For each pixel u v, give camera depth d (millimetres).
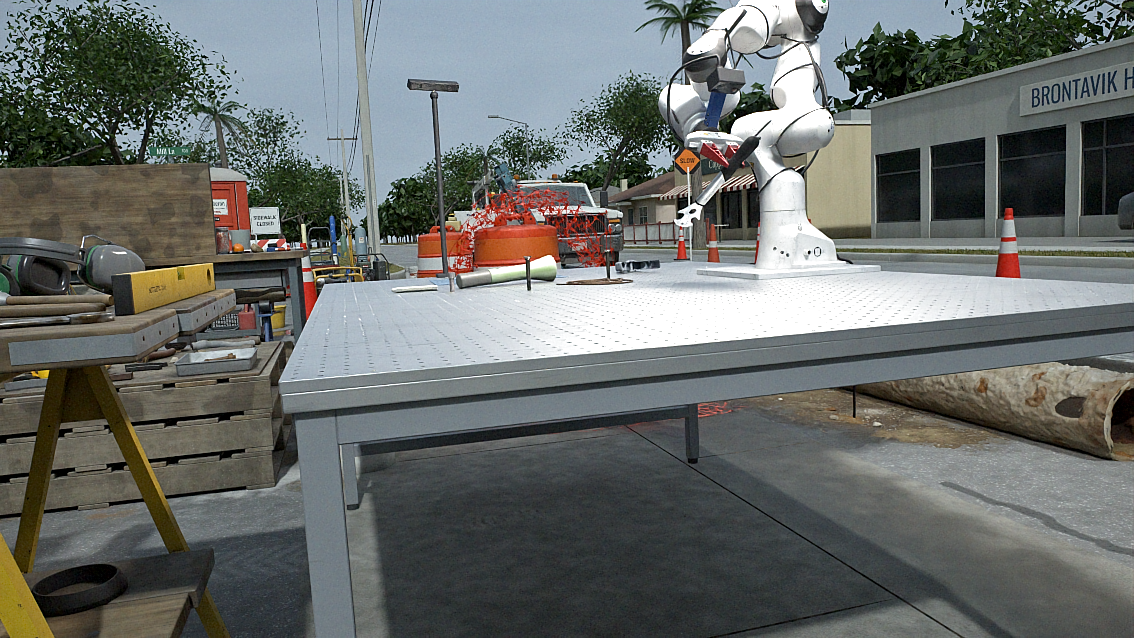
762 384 899
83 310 1089
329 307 1594
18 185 3504
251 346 3372
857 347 918
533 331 1033
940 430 3195
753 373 895
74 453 2699
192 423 2801
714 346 865
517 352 855
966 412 3255
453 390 791
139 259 1439
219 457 2838
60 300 1239
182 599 1298
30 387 2742
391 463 3112
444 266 2615
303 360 873
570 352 836
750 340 877
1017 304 1068
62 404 1537
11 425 2631
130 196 3638
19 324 947
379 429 784
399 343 978
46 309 1076
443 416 801
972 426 3254
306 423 764
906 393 3565
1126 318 1031
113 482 2746
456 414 804
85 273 1374
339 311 1487
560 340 934
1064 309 998
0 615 949
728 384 887
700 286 1666
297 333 3946
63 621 1234
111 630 1199
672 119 1778
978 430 3186
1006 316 973
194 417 2855
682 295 1467
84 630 1202
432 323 1193
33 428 2652
